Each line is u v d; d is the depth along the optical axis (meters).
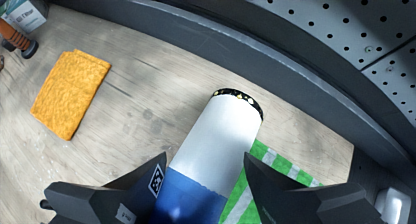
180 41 0.284
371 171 0.263
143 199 0.080
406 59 0.083
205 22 0.219
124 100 0.268
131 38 0.308
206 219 0.093
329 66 0.183
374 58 0.110
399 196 0.230
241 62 0.257
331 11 0.104
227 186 0.108
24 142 0.223
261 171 0.087
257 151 0.257
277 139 0.269
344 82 0.188
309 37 0.165
